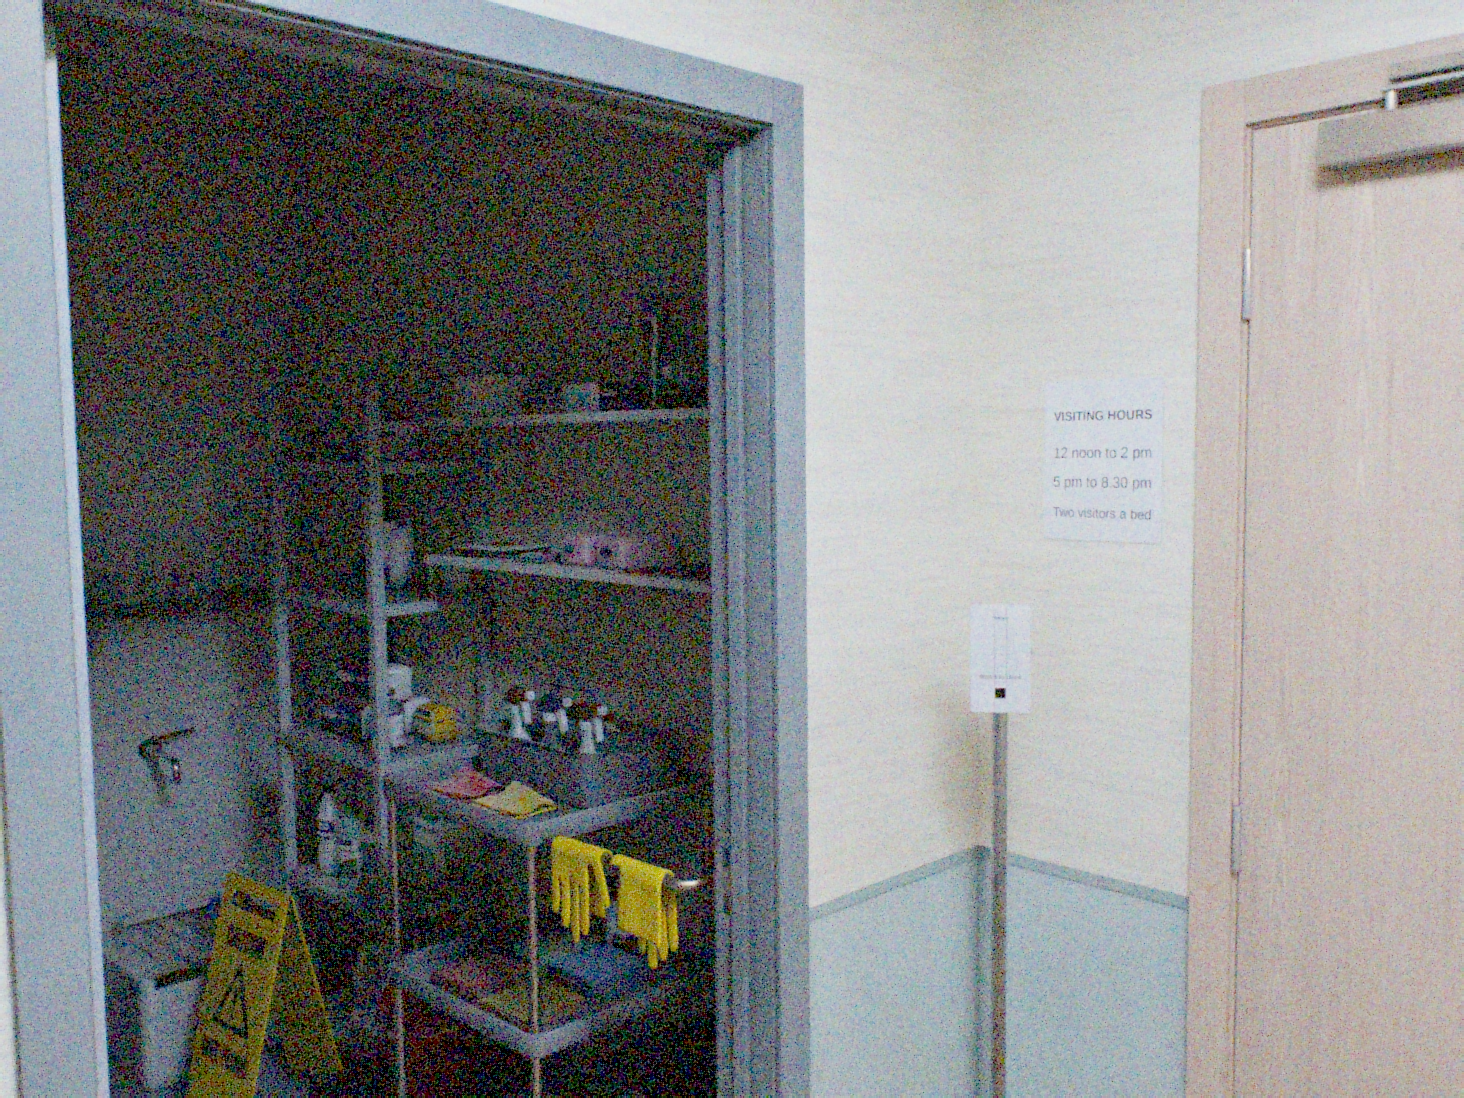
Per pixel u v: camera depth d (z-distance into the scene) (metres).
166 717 3.853
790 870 1.992
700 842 2.882
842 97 2.006
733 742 2.004
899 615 2.166
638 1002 2.550
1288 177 1.895
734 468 1.964
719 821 2.055
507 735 2.716
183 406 3.843
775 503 1.934
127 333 3.723
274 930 3.164
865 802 2.128
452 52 1.531
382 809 3.189
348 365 3.832
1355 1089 1.911
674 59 1.752
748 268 1.934
